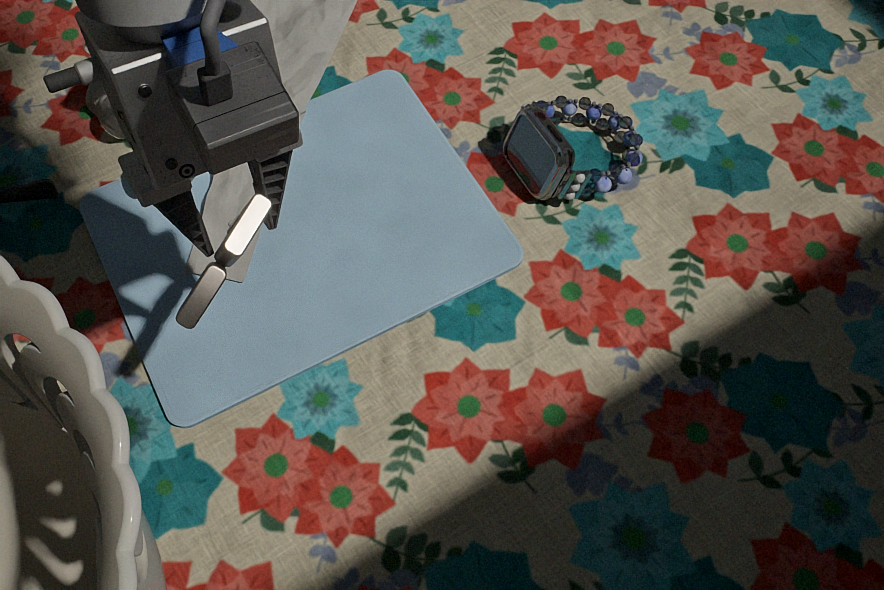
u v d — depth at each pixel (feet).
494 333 2.033
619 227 2.172
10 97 2.386
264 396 1.959
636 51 2.456
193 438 1.913
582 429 1.918
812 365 1.990
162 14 1.201
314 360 1.987
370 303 2.057
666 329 2.035
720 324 2.041
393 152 2.271
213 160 1.154
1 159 2.284
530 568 1.776
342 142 2.288
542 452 1.893
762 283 2.093
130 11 1.192
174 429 1.923
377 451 1.896
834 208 2.197
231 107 1.151
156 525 1.821
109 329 2.042
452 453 1.893
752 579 1.763
